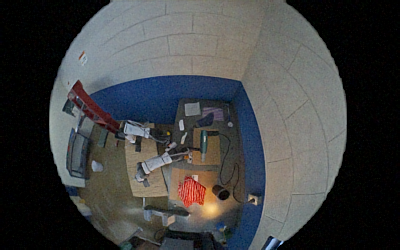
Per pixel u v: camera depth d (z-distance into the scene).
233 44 0.478
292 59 0.166
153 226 0.644
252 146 0.598
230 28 0.352
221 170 0.688
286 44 0.151
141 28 0.296
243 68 0.673
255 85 0.566
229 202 0.529
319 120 0.089
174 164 0.706
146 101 1.163
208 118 0.937
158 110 1.382
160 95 1.065
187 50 0.564
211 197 0.562
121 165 1.269
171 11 0.224
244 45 0.461
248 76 0.651
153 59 0.608
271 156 0.373
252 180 0.490
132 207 0.811
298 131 0.208
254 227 0.176
